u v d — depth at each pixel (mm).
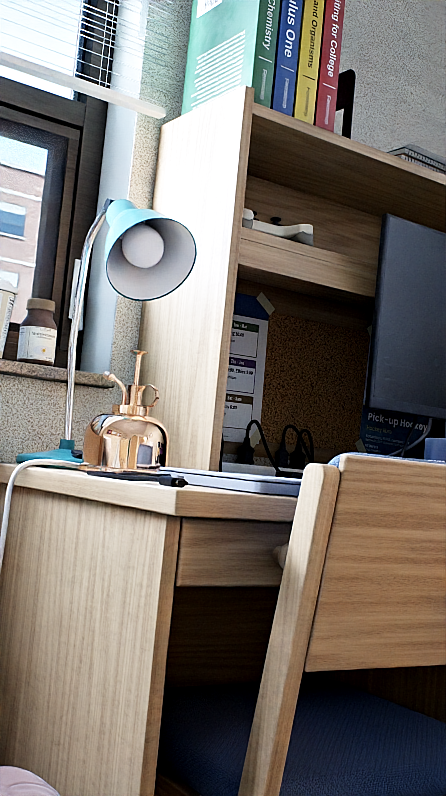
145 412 1290
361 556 950
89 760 1049
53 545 1195
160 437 1267
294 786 1010
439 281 1576
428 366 1561
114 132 1674
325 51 1542
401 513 969
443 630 1030
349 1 1902
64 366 1651
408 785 1091
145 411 1291
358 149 1557
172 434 1468
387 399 1502
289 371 1779
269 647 954
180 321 1490
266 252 1442
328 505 919
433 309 1568
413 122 2008
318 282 1504
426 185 1694
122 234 1300
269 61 1471
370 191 1761
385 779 1075
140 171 1613
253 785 949
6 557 1319
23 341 1499
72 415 1420
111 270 1284
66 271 1661
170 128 1595
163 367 1517
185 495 948
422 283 1550
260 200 1748
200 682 1614
